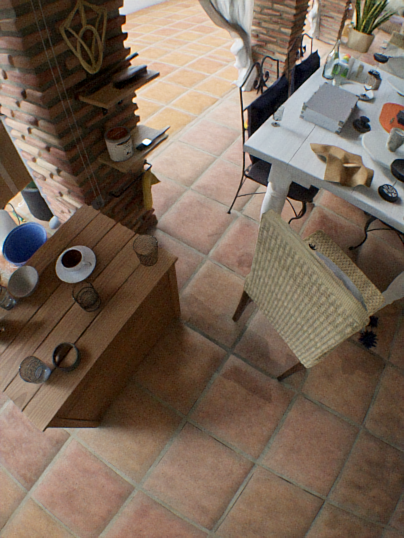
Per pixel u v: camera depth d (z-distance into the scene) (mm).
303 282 789
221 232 1912
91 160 1193
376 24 3282
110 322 996
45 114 879
